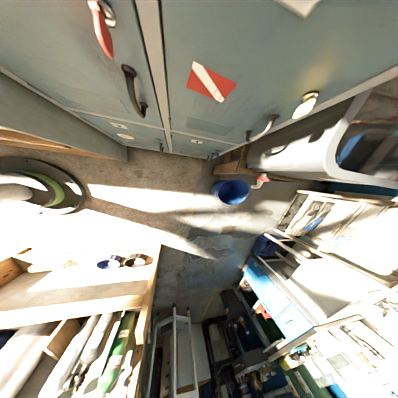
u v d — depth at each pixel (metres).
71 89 0.228
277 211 1.366
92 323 0.596
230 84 0.174
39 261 0.931
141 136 0.483
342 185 1.213
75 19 0.118
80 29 0.127
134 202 0.971
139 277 1.033
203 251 1.439
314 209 1.209
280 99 0.192
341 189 1.218
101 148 0.520
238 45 0.124
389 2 0.086
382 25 0.098
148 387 1.236
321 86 0.160
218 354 2.219
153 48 0.137
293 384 1.273
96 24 0.105
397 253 0.887
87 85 0.214
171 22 0.112
